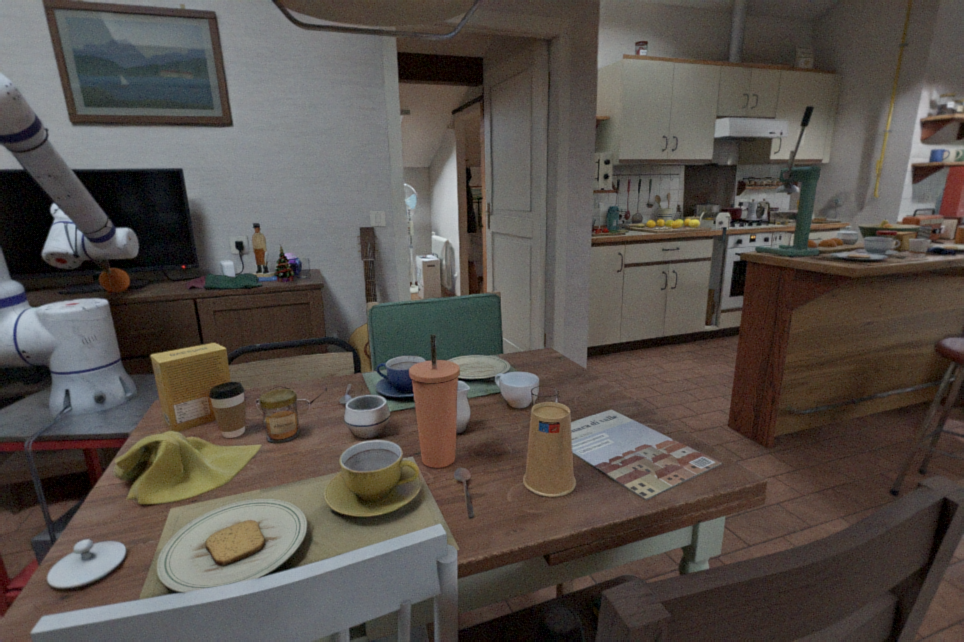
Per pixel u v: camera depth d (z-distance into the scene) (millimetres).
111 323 1391
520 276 3401
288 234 2488
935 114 3724
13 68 2001
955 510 467
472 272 5772
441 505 797
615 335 3694
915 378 2647
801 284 2142
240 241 2400
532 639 892
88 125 2123
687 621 373
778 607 396
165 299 1970
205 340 2047
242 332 2092
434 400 857
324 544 708
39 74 2031
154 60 2135
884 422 2628
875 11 3849
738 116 3883
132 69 2117
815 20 4286
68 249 1587
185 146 2256
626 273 3594
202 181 2311
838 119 4194
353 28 824
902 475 1991
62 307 1311
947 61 3633
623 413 1105
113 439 1232
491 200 3720
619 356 3731
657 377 3309
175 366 1036
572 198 2957
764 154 4131
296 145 2404
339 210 2541
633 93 3543
